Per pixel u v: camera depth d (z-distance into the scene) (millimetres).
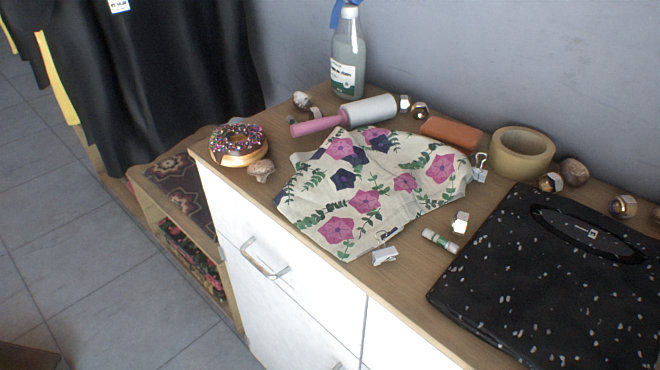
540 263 516
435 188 652
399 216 590
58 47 893
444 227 591
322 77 1053
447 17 727
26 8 680
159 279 1554
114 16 794
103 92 834
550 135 698
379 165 677
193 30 912
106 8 786
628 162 630
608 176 662
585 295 480
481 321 459
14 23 680
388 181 645
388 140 722
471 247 539
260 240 706
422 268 536
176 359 1316
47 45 895
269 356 1095
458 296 483
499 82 717
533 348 433
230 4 962
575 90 635
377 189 640
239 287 965
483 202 631
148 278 1558
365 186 647
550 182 652
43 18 701
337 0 736
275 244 665
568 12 590
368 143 722
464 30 717
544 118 691
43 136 2303
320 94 896
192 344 1355
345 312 598
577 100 640
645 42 543
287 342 900
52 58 911
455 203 629
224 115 1088
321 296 633
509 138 716
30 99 2631
